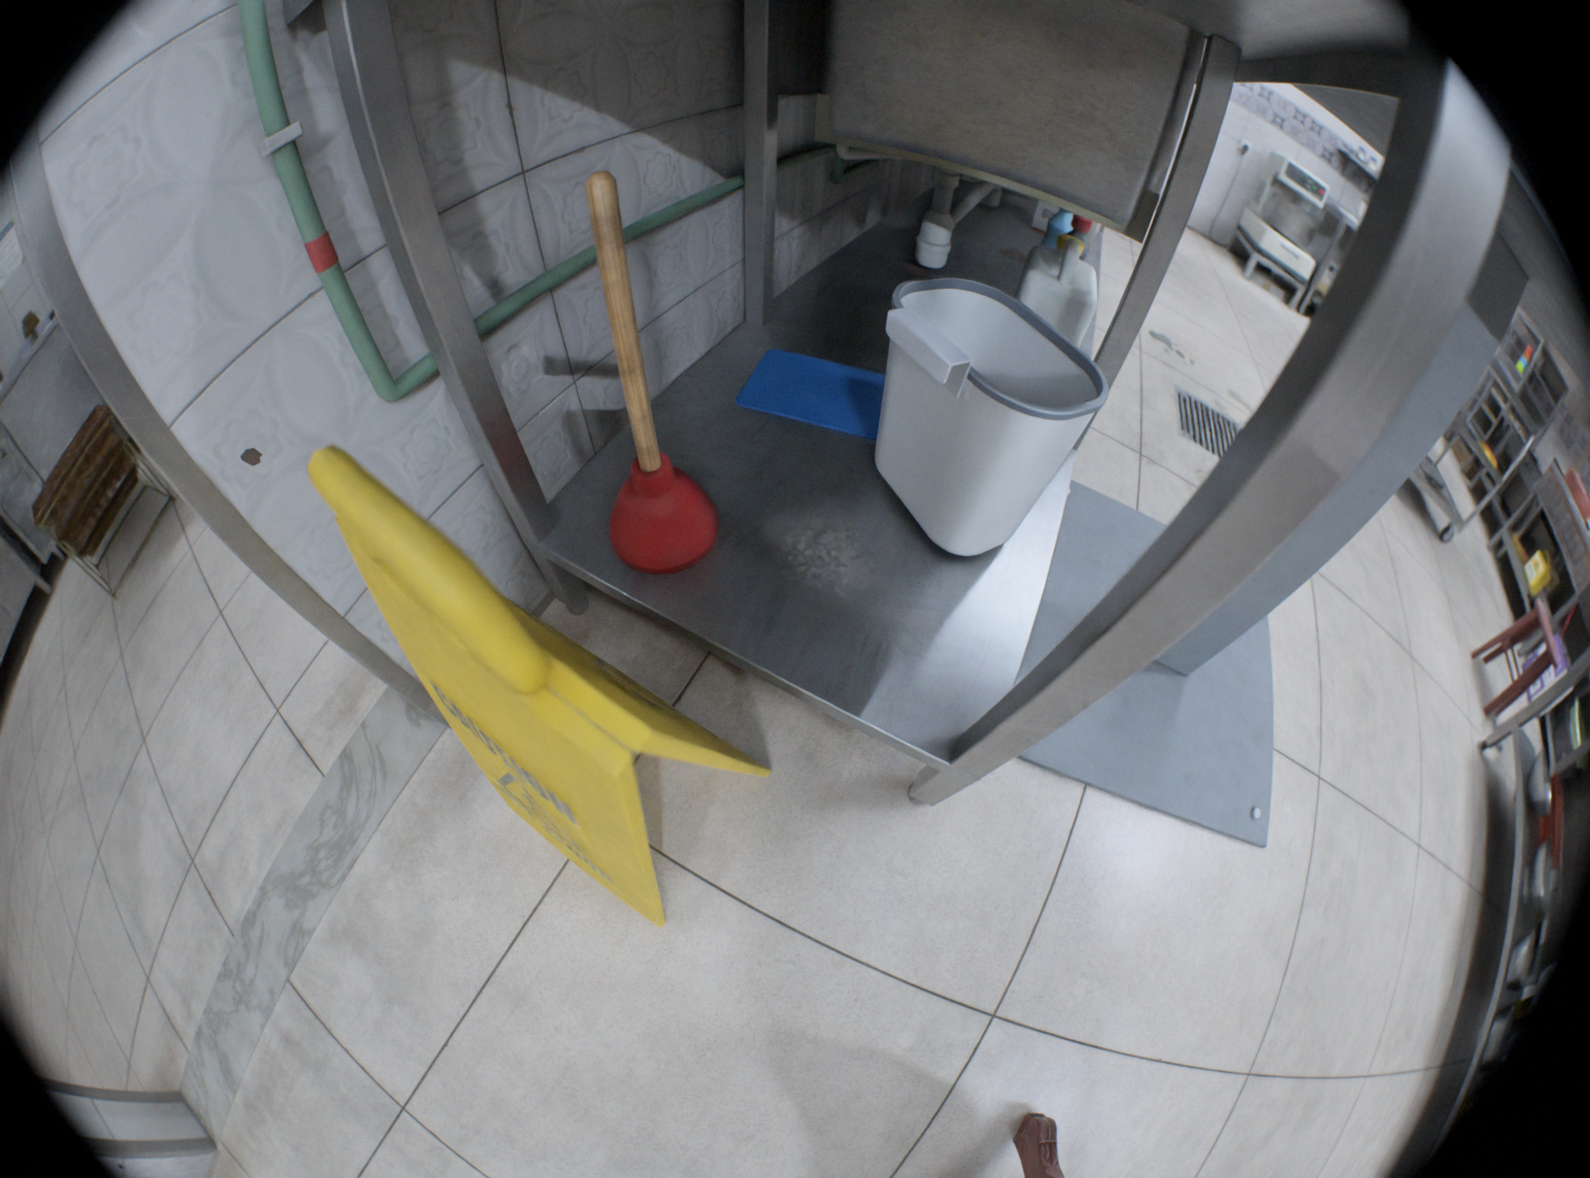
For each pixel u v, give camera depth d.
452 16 0.218
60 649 0.700
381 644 0.550
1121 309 0.554
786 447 0.743
